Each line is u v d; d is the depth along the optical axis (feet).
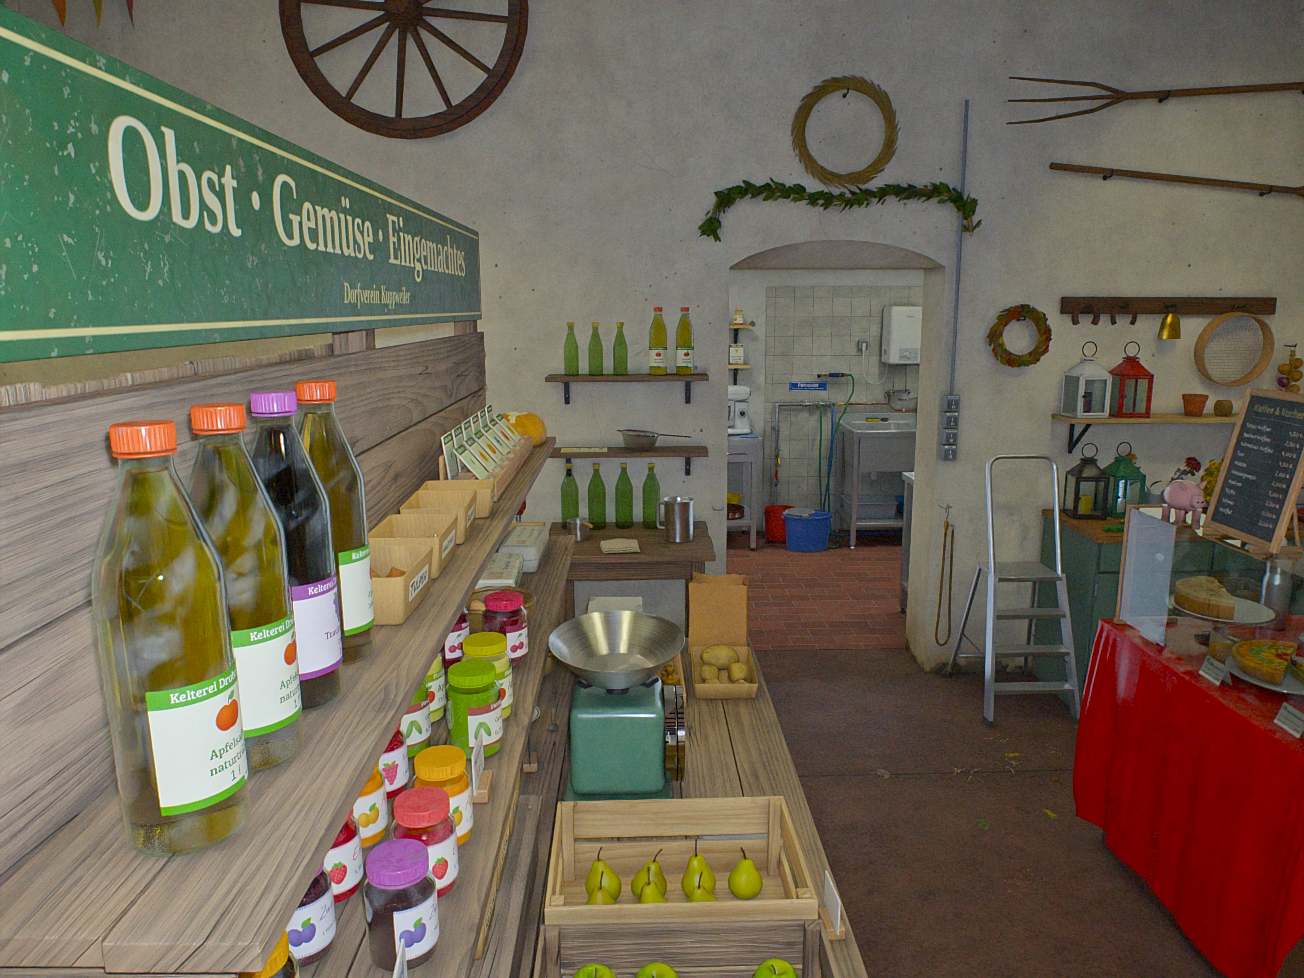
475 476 5.927
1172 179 13.416
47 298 2.156
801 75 13.194
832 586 19.749
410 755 4.575
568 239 13.570
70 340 2.247
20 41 2.051
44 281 2.145
